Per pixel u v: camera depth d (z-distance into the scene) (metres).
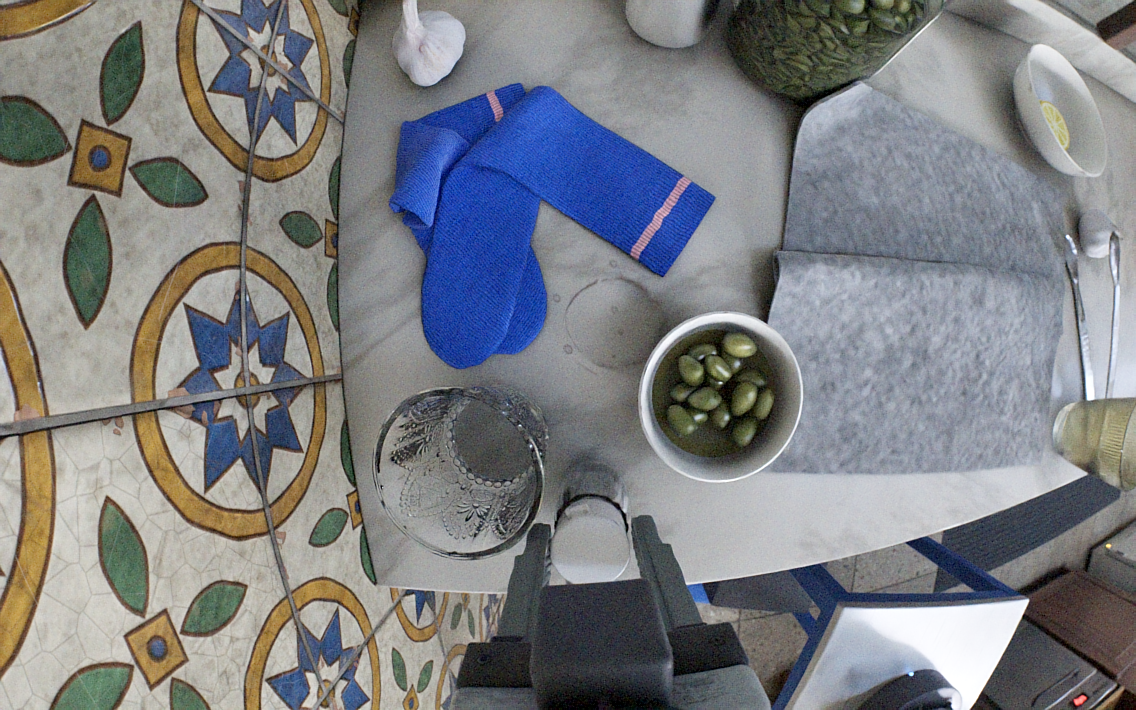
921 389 0.290
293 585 0.207
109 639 0.079
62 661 0.054
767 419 0.273
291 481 0.226
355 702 0.230
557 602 0.106
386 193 0.293
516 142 0.274
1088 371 0.286
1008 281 0.273
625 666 0.082
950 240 0.286
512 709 0.088
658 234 0.287
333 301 0.293
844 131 0.283
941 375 0.290
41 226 0.071
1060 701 0.590
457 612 0.468
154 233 0.131
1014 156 0.285
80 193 0.087
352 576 0.274
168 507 0.130
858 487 0.296
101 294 0.104
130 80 0.099
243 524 0.178
